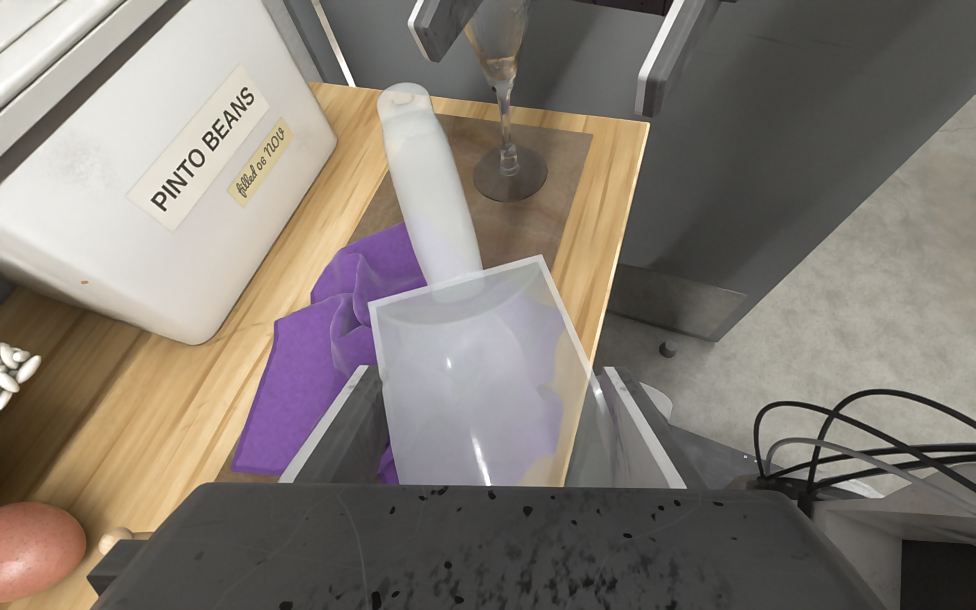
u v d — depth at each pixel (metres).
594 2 0.192
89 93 0.243
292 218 0.423
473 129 0.445
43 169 0.232
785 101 0.556
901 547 0.347
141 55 0.263
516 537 0.056
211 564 0.053
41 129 0.227
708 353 1.166
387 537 0.056
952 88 0.478
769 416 1.074
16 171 0.222
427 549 0.055
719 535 0.056
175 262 0.316
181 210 0.311
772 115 0.578
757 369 1.130
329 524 0.058
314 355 0.342
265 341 0.362
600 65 0.609
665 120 0.645
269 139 0.370
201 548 0.055
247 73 0.334
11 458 0.342
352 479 0.095
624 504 0.061
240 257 0.371
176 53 0.282
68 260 0.254
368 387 0.114
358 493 0.063
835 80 0.514
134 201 0.279
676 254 0.907
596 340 0.325
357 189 0.429
